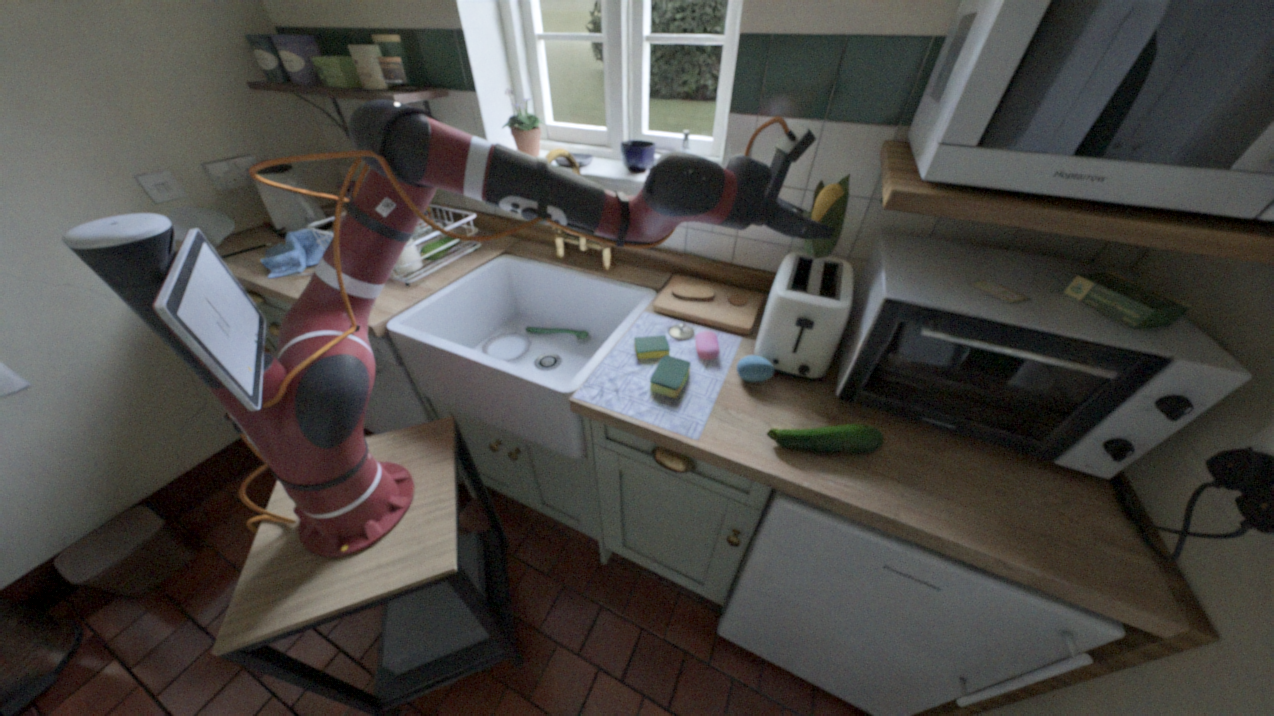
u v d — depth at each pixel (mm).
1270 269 569
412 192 710
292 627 660
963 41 567
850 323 895
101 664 1181
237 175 1372
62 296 1147
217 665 1182
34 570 1242
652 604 1322
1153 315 565
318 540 754
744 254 1144
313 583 705
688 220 609
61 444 1221
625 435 887
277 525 786
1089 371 540
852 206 956
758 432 751
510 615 1179
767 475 686
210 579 1367
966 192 568
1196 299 661
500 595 1205
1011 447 697
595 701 1129
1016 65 464
